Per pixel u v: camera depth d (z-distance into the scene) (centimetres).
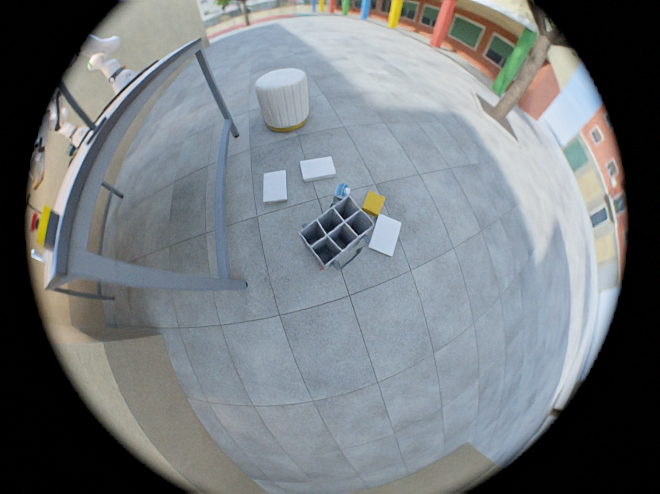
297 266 91.9
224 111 97.2
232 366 68.9
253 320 80.8
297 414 59.2
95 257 10.5
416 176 114.4
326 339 78.7
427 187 111.6
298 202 104.8
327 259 93.1
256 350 74.4
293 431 52.6
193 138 128.4
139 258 86.1
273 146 120.5
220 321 78.5
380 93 154.1
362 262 93.4
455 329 77.7
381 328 80.7
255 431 49.3
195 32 248.1
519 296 80.1
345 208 88.4
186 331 73.1
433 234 99.6
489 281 87.5
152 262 86.4
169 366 57.7
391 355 74.7
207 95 161.1
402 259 94.1
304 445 46.8
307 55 201.0
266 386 66.1
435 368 69.0
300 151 118.7
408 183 111.9
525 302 77.0
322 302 85.7
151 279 25.8
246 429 49.0
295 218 101.2
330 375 70.8
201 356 68.3
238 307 82.5
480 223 103.4
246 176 111.0
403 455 35.7
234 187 108.0
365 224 79.7
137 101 19.3
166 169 115.9
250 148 120.2
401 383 67.2
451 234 99.8
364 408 61.4
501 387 47.7
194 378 60.6
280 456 38.9
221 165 87.8
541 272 85.2
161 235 94.2
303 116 118.0
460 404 52.3
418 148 124.9
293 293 86.9
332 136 124.7
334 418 58.5
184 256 90.3
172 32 133.0
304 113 116.4
